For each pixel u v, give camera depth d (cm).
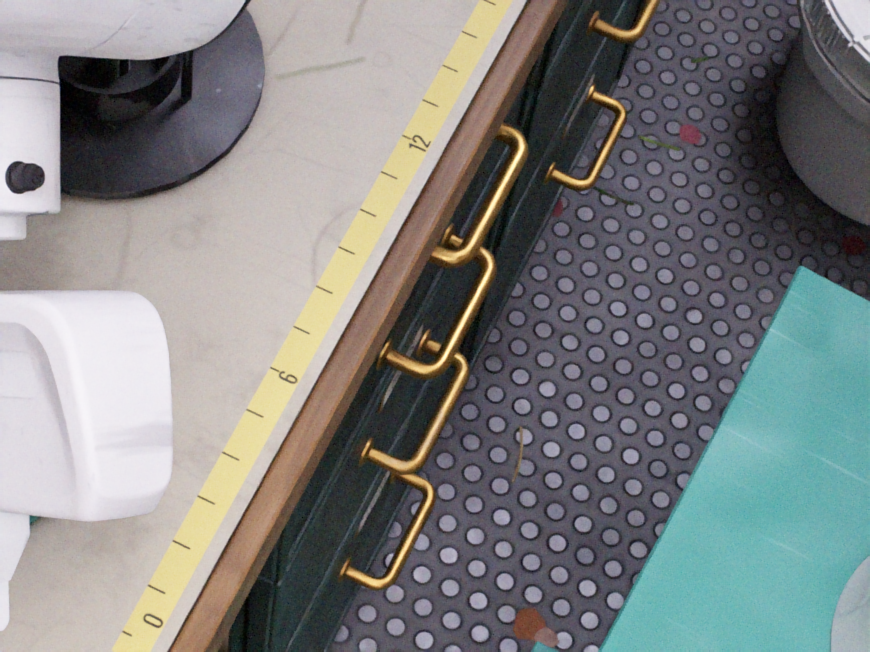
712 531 107.5
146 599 95.1
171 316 102.1
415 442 175.7
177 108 107.1
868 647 101.6
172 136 106.3
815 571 107.0
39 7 61.8
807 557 107.4
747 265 213.8
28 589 94.7
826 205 218.4
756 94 224.2
